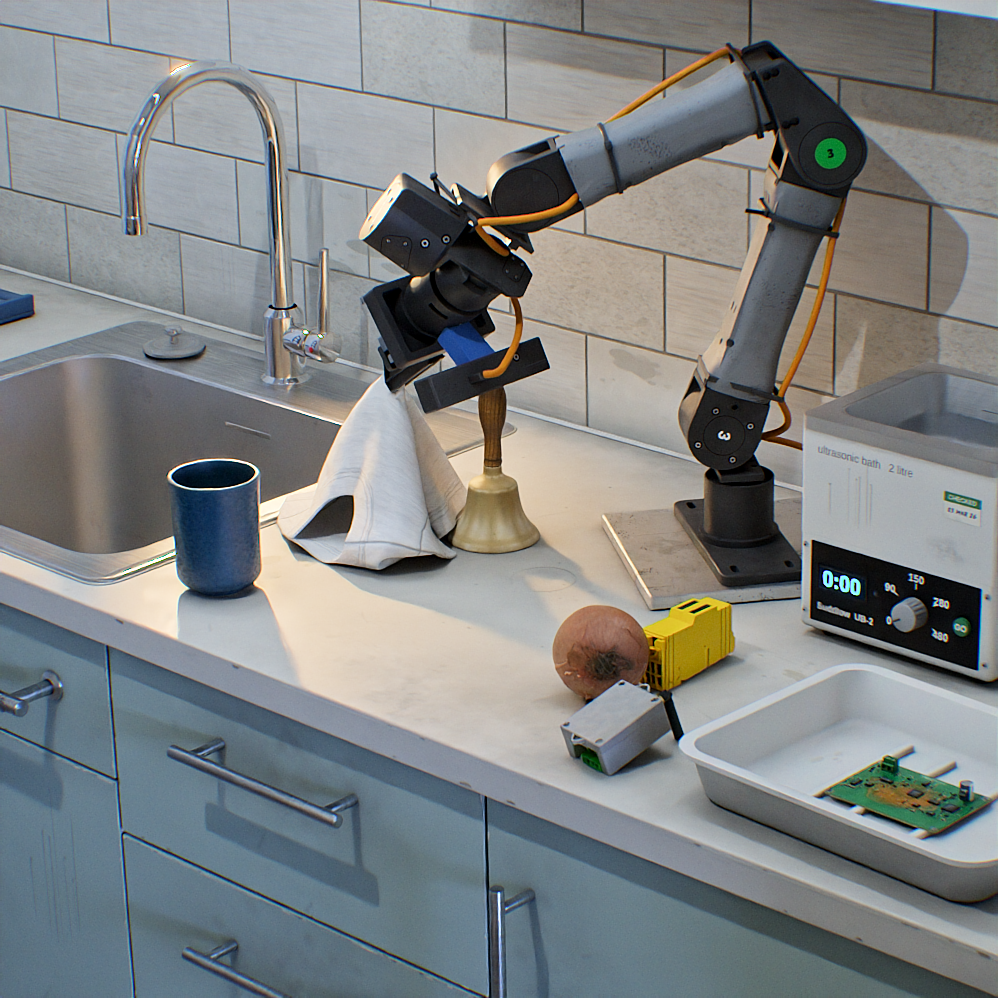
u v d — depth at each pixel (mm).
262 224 3164
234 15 3103
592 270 2849
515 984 2302
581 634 2279
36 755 2679
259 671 2383
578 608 2491
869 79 2557
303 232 3122
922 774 2155
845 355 2662
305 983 2492
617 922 2200
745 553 2537
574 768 2201
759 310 2481
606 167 2424
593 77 2778
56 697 2623
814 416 2353
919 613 2319
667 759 2212
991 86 2471
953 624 2307
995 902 1990
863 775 2156
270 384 3054
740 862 2065
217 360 3146
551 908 2247
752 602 2494
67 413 3183
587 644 2276
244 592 2540
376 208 2466
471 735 2260
